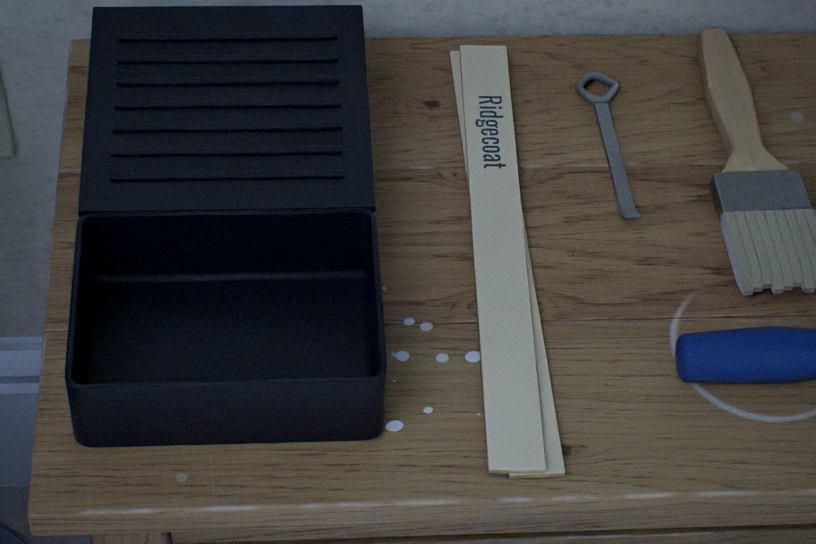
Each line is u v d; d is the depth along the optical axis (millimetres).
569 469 864
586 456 870
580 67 1054
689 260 958
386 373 838
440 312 925
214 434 854
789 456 876
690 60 1063
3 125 1104
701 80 1052
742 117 1012
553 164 1000
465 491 853
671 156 1009
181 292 921
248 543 1153
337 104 946
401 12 1064
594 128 1020
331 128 935
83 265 887
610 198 985
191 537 914
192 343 900
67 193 966
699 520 936
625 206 977
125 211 893
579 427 881
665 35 1076
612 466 867
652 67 1057
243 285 926
